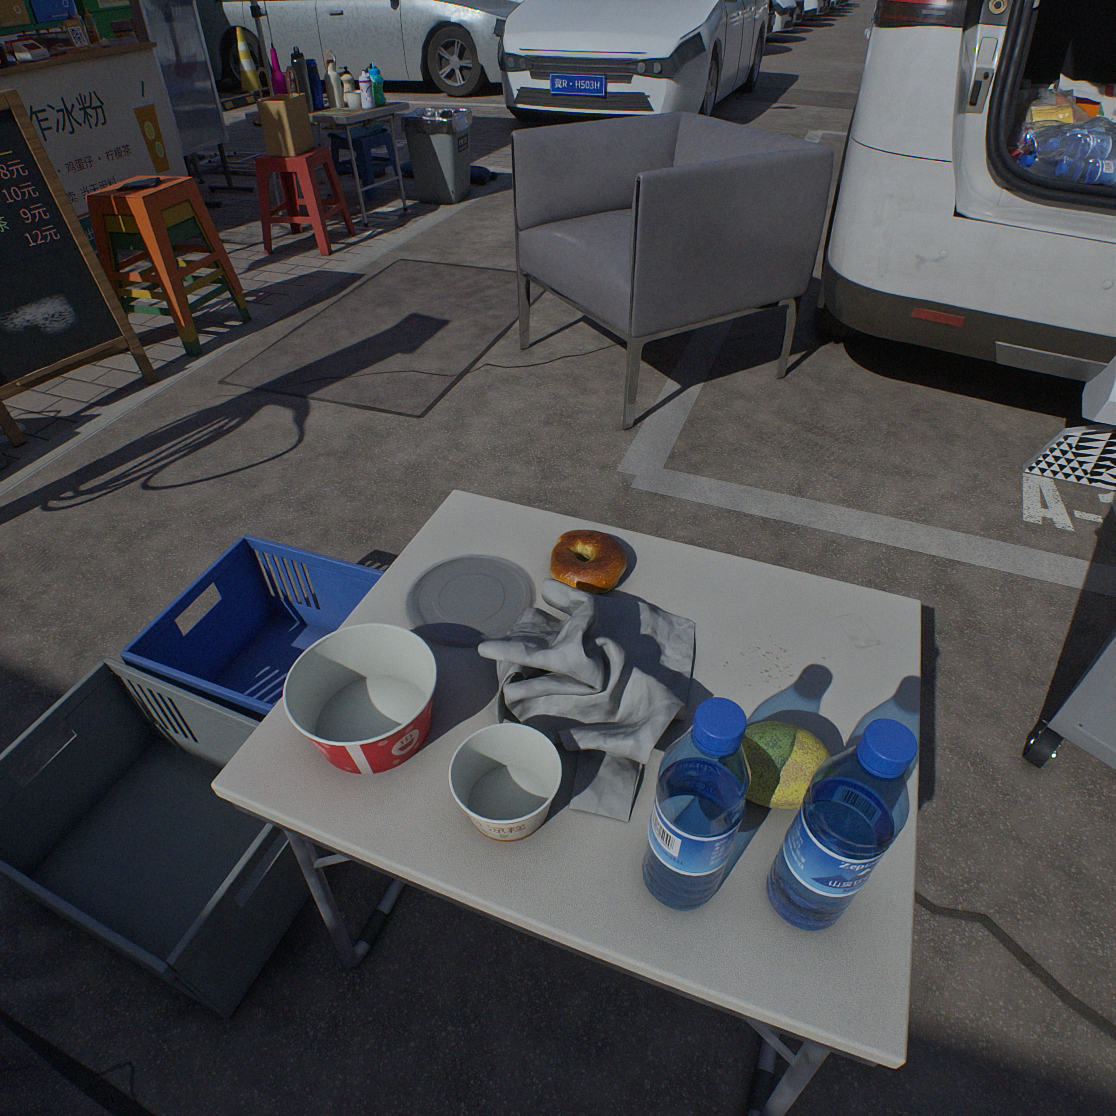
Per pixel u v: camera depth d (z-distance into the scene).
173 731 1.246
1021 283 1.671
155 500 1.909
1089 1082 0.883
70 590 1.642
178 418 2.242
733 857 0.587
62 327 2.175
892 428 2.146
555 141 2.123
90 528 1.820
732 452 2.050
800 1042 0.942
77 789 1.166
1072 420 2.186
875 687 0.719
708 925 0.546
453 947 1.048
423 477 1.971
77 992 0.988
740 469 1.984
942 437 2.107
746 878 0.574
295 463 2.033
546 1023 0.968
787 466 1.994
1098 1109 0.859
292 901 1.054
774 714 0.696
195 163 4.540
